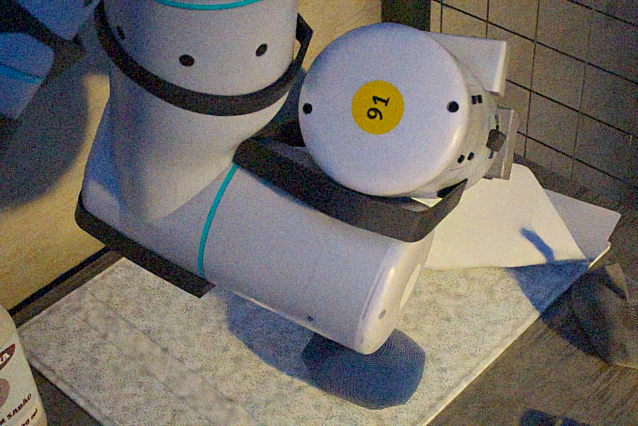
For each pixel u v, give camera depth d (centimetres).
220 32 54.2
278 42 57.3
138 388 90.0
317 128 61.8
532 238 95.6
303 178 62.9
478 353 91.2
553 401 87.7
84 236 101.7
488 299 95.8
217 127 59.1
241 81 57.2
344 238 63.2
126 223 67.6
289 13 56.8
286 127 71.3
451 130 60.0
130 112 60.0
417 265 66.6
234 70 56.4
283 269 64.1
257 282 65.3
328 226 63.5
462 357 91.0
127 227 67.8
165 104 57.9
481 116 65.9
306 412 87.4
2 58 36.0
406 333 93.3
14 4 34.6
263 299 66.3
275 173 63.9
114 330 95.0
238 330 94.3
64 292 99.3
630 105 187.5
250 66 56.8
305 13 111.6
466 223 96.3
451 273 98.5
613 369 89.9
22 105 39.0
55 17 36.7
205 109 57.5
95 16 58.5
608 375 89.4
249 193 64.7
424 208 65.6
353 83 61.1
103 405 88.8
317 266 63.4
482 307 95.2
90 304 97.4
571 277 97.4
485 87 73.8
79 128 95.4
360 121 61.0
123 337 94.3
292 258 63.8
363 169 61.1
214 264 66.1
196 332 94.4
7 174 91.6
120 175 65.3
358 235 63.2
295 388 89.3
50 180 95.5
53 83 91.0
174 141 59.9
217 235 65.1
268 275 64.7
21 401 82.7
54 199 96.8
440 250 96.1
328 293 63.5
